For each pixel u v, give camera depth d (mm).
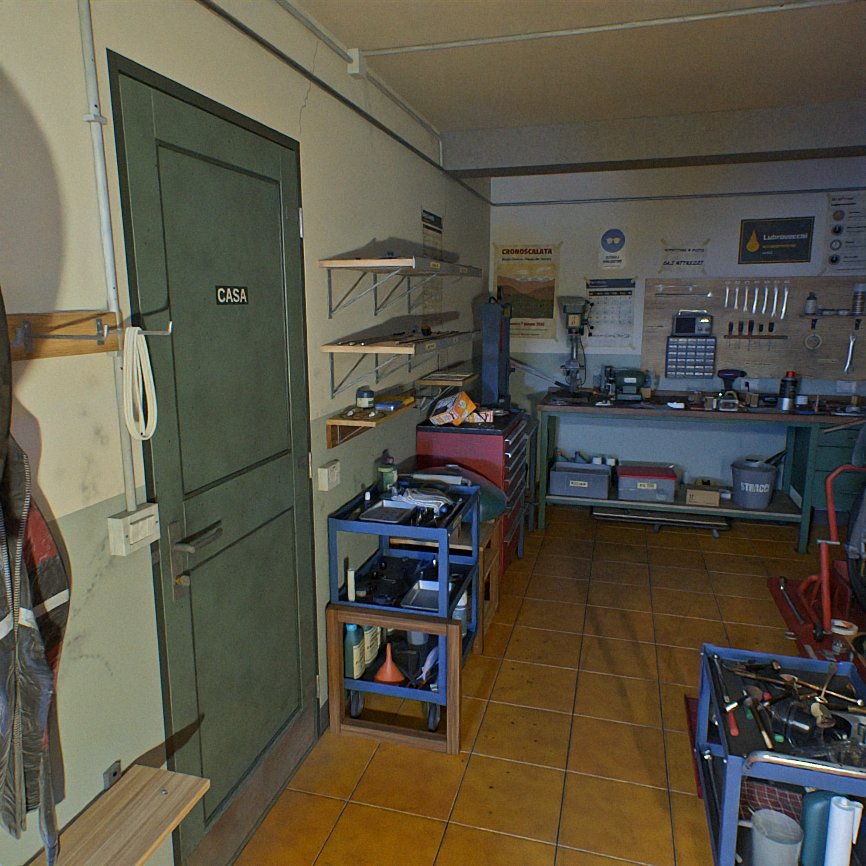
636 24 2252
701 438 5059
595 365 5168
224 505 1859
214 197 1766
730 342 4861
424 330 2939
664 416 4482
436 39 2405
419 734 2499
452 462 3515
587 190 4960
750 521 5013
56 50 1257
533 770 2377
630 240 4943
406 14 2196
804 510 4351
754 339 4817
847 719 1804
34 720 1100
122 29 1412
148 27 1486
